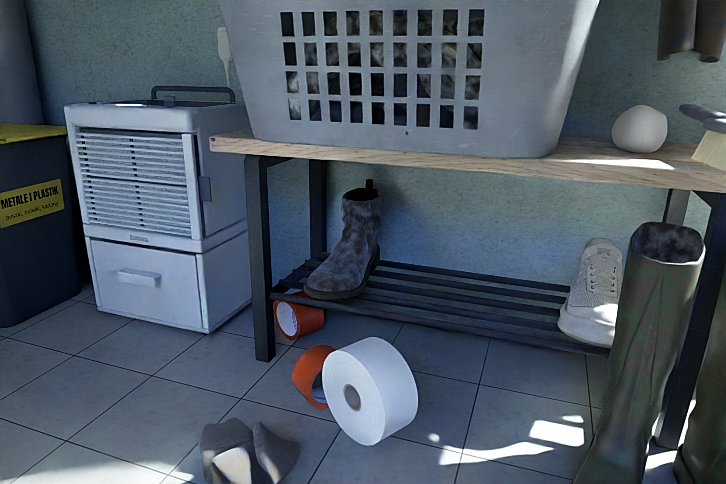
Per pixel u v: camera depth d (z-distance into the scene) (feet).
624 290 2.198
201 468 2.504
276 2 2.404
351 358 2.574
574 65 2.243
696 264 2.007
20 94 4.347
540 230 3.577
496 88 2.250
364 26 2.320
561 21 2.087
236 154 3.705
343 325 3.926
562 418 2.909
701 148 2.447
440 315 4.041
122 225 3.627
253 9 2.456
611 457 2.222
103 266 3.815
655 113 2.541
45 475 2.430
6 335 3.680
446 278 3.927
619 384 2.226
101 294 3.917
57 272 4.101
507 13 2.103
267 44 2.513
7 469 2.457
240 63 2.653
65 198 4.063
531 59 2.159
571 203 3.451
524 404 3.029
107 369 3.300
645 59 3.049
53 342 3.603
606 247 3.045
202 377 3.240
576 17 2.099
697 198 3.185
